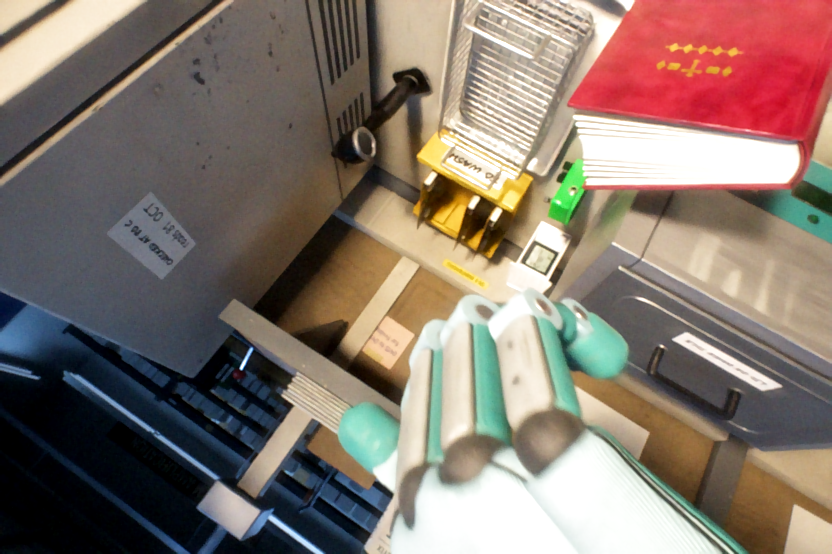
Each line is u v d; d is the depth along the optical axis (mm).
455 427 106
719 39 343
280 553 5454
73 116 371
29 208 372
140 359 4396
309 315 962
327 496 4059
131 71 393
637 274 438
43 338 5340
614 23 491
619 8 477
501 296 970
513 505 90
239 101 517
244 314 650
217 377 4052
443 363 130
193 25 419
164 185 486
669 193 448
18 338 5045
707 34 349
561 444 86
